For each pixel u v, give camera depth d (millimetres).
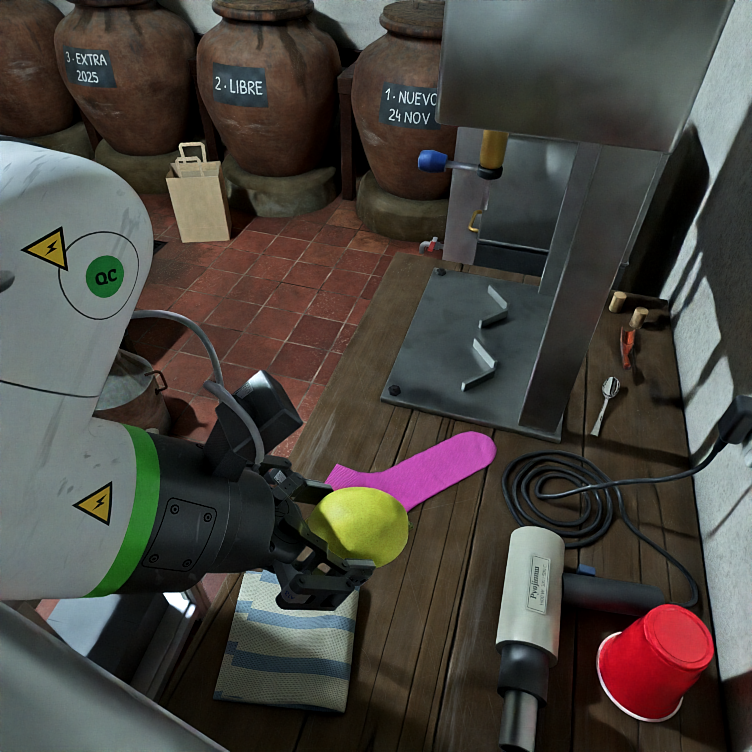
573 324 726
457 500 795
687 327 1013
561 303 711
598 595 652
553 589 638
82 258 251
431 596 693
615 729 591
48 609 1520
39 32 3103
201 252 2851
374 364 1000
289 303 2548
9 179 237
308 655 619
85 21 2803
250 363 2250
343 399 936
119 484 296
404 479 817
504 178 1149
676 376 991
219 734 582
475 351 1013
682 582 712
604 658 628
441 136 2561
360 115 2674
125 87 2886
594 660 641
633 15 486
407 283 1187
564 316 722
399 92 2472
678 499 803
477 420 893
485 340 1036
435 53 2447
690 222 1139
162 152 3277
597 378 984
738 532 669
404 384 948
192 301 2546
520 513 779
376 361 1006
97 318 266
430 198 2905
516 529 708
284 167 3030
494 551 739
